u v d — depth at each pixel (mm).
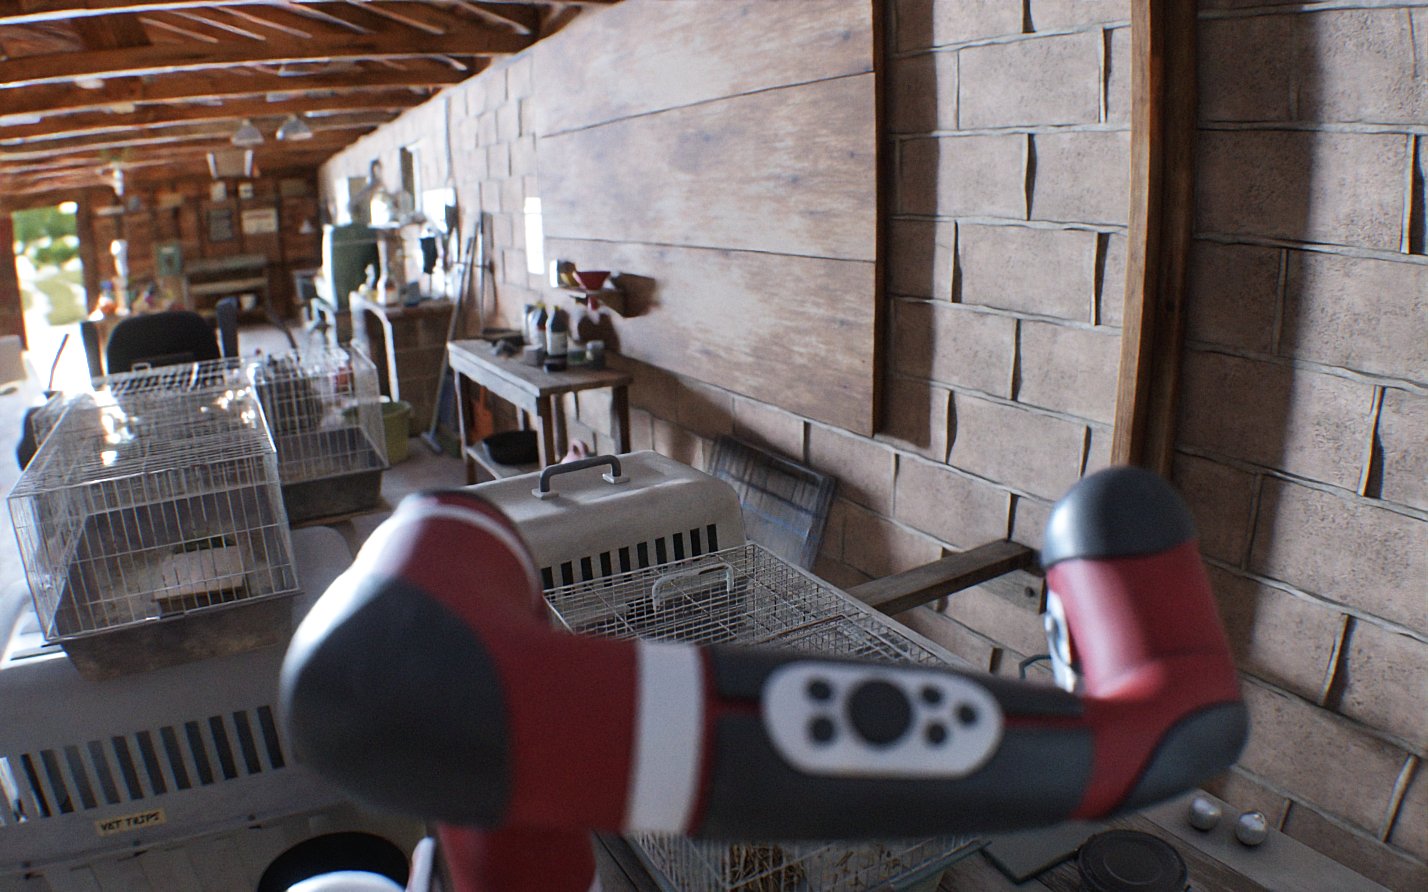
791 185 2426
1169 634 429
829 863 960
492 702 336
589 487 1429
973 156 1905
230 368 3765
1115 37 1521
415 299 5931
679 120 2896
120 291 8093
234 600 1498
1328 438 1302
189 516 2024
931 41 1939
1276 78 1263
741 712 360
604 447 4055
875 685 367
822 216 2331
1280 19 1228
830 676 376
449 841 553
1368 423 1235
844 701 366
